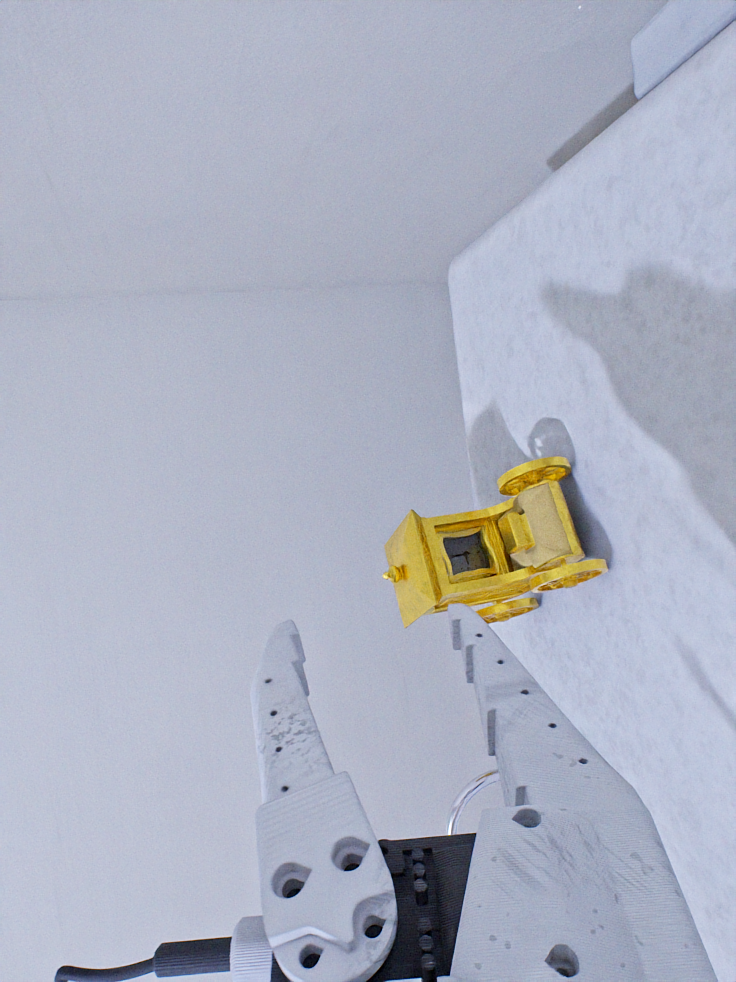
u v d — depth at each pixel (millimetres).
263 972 115
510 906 96
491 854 102
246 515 765
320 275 739
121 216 521
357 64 363
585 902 99
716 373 212
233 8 309
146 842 736
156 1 299
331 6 316
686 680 243
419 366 825
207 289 740
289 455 779
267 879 102
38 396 702
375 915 100
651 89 238
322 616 792
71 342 711
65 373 709
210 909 756
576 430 288
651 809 273
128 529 728
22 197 470
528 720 137
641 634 264
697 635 235
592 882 102
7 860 696
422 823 830
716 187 203
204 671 752
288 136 430
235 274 699
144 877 735
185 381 745
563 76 400
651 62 234
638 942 98
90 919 720
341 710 799
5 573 694
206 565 752
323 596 792
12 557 696
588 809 115
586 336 273
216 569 756
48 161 425
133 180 464
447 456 837
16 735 698
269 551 773
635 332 245
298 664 161
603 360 264
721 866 239
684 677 244
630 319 247
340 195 532
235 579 762
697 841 249
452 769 841
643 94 242
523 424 330
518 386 330
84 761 717
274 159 458
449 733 840
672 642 248
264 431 770
